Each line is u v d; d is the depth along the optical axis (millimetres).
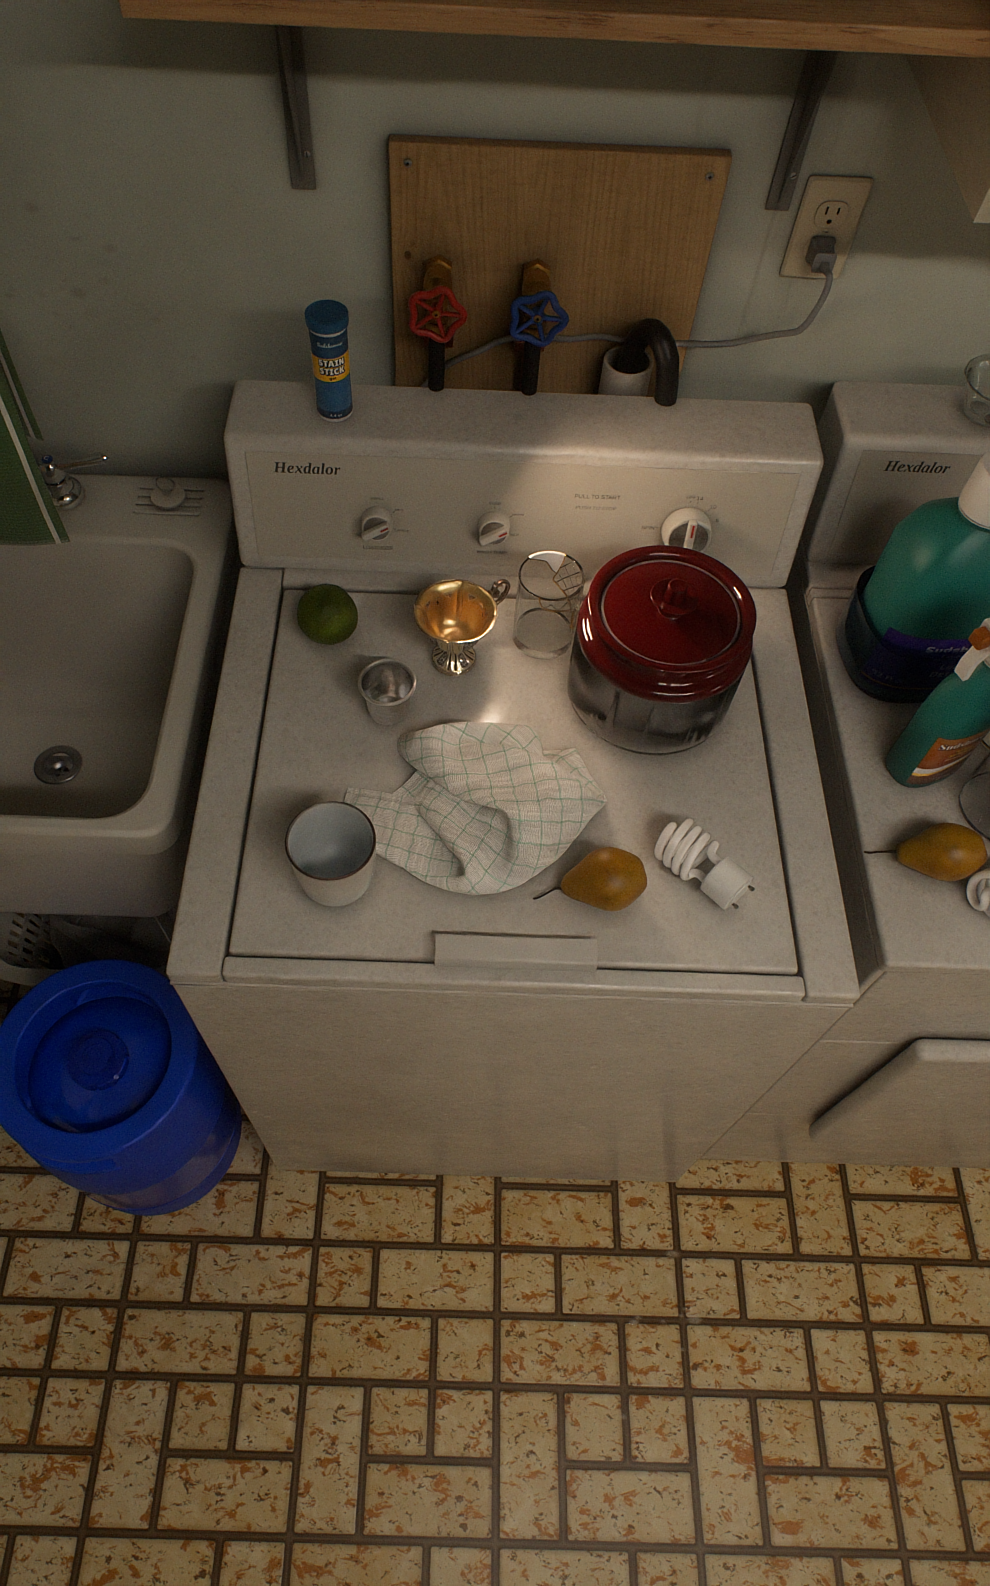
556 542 1271
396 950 1042
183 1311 1690
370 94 1061
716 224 1147
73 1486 1563
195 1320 1684
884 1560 1546
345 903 1047
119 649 1580
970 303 1239
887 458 1229
